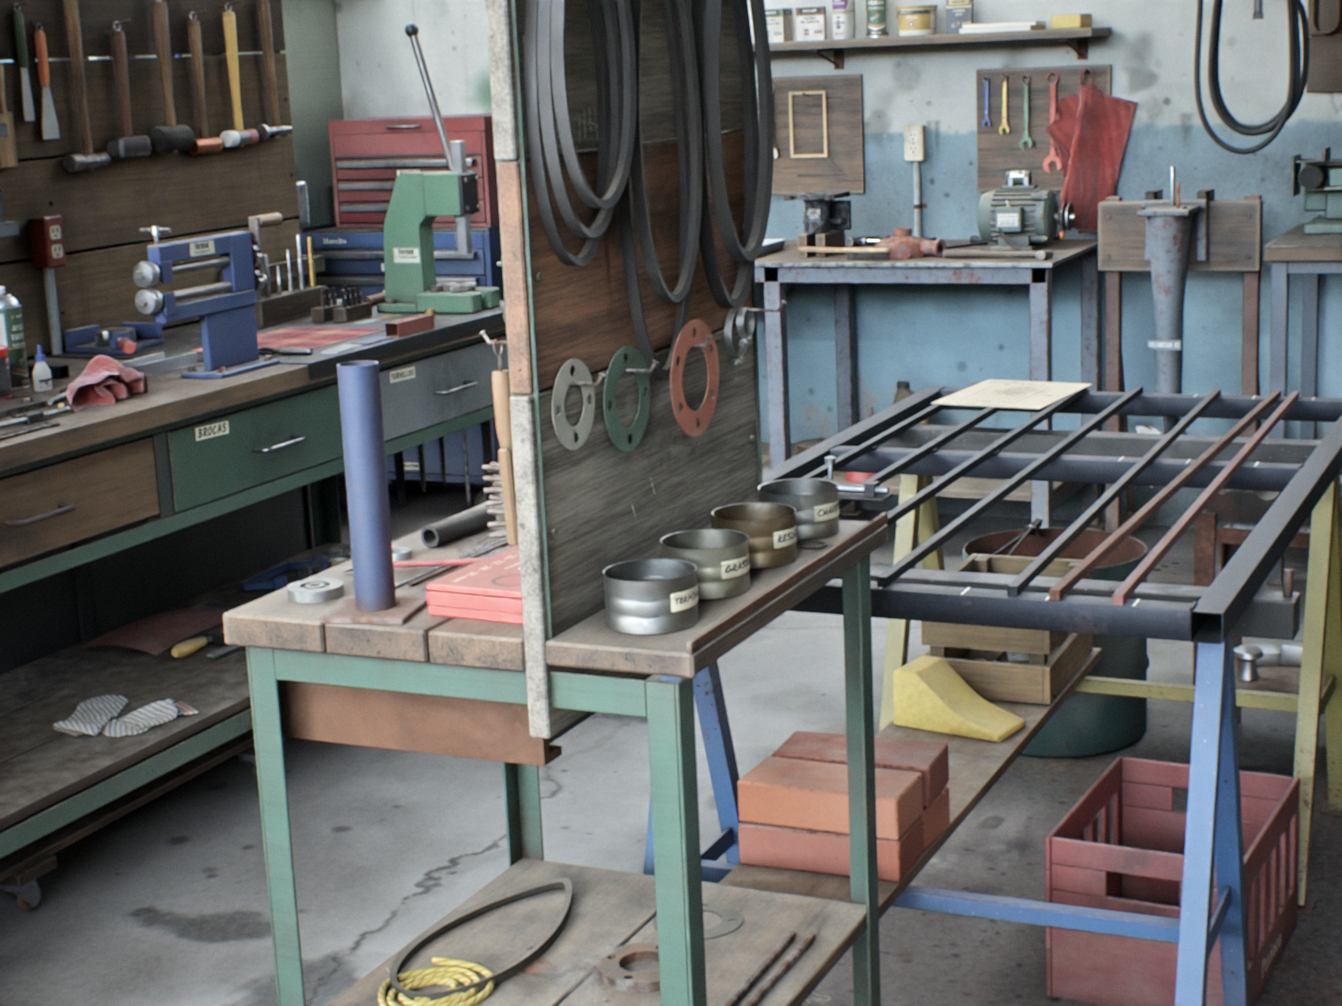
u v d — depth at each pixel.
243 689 4.120
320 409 4.226
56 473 3.529
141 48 4.659
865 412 6.590
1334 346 5.951
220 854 3.974
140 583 4.792
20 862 3.658
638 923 2.541
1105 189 6.092
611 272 2.122
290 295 4.833
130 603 4.764
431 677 2.104
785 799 2.944
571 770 4.352
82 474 3.588
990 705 3.555
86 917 3.706
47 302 4.407
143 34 4.663
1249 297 5.727
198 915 3.692
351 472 2.116
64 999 3.381
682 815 2.015
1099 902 3.163
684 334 2.248
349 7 7.062
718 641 2.018
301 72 6.923
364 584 2.138
